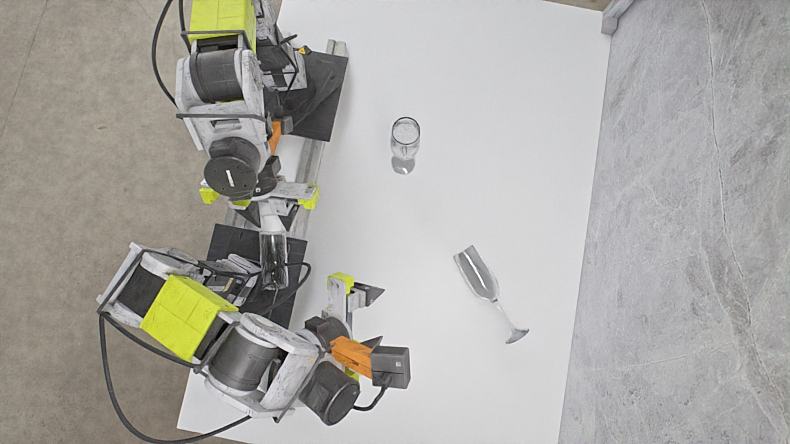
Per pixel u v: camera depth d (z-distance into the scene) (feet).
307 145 3.049
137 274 1.563
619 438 2.223
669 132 2.306
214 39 1.579
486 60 3.293
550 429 2.933
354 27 3.318
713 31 2.084
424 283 3.058
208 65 1.483
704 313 1.795
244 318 1.422
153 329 1.485
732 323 1.637
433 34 3.317
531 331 3.021
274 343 1.394
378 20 3.328
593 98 3.262
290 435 2.909
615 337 2.457
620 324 2.431
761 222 1.591
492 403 2.953
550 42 3.320
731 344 1.622
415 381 2.967
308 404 1.460
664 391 1.949
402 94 3.248
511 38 3.320
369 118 3.219
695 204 1.985
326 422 1.481
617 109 2.994
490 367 2.985
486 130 3.217
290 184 1.926
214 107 1.497
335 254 3.079
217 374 1.367
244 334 1.394
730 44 1.943
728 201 1.780
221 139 1.578
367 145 3.191
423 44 3.305
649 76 2.632
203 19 1.608
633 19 3.001
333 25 3.318
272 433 2.909
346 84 3.254
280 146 3.182
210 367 1.394
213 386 1.375
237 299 2.398
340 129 3.205
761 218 1.594
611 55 3.269
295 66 2.442
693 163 2.055
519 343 3.009
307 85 2.884
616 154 2.882
